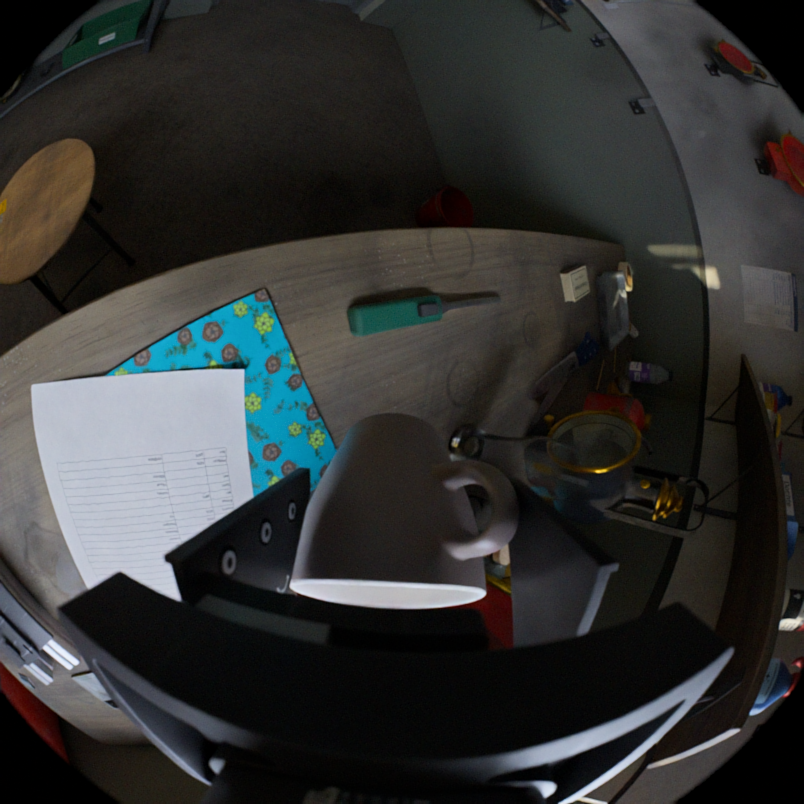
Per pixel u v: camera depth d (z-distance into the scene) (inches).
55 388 6.04
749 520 11.23
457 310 16.18
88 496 6.91
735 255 22.18
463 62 38.90
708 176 19.95
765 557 6.00
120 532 7.68
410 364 14.79
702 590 11.95
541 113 35.98
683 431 30.71
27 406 5.23
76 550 6.34
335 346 12.48
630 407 24.63
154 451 8.59
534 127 38.63
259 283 10.33
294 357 11.54
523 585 3.25
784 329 17.76
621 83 21.41
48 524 5.62
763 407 14.18
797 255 10.98
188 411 9.26
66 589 5.63
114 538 7.49
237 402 10.27
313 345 11.92
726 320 27.29
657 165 26.30
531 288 20.31
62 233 11.04
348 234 12.08
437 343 15.62
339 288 12.22
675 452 27.92
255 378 10.63
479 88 40.90
